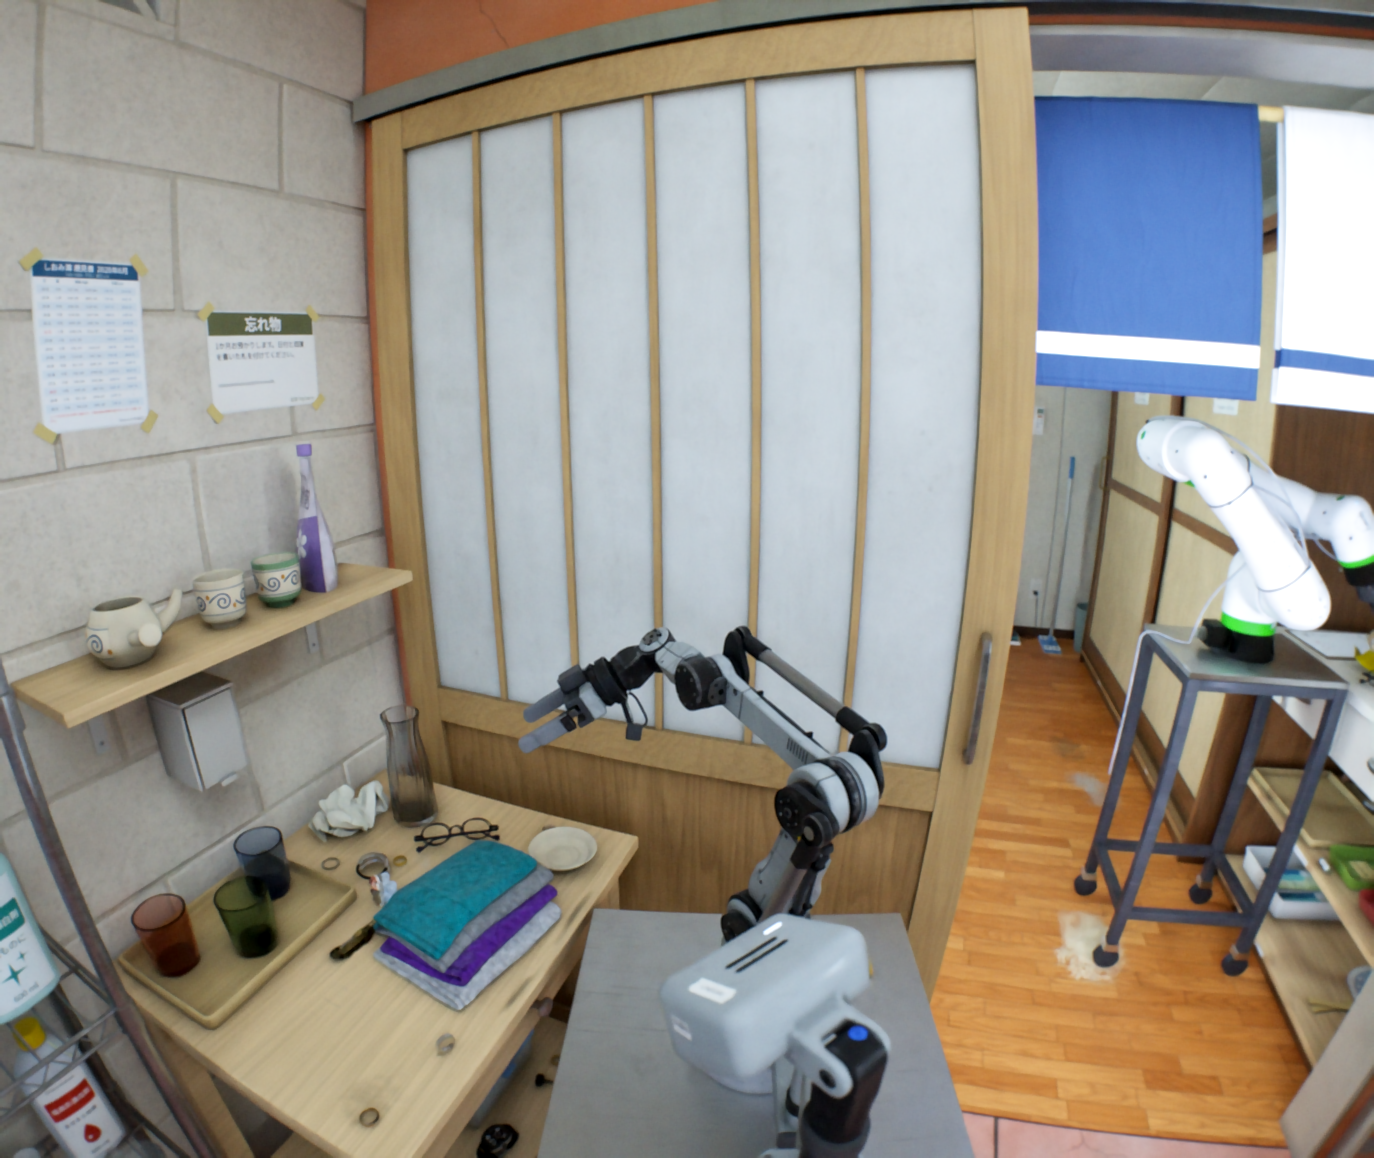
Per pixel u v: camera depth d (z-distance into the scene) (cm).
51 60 59.9
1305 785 119.1
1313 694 115.2
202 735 83.8
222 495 94.8
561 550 112.2
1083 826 206.2
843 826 50.9
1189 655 134.0
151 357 81.2
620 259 96.8
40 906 68.1
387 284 112.2
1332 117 64.8
